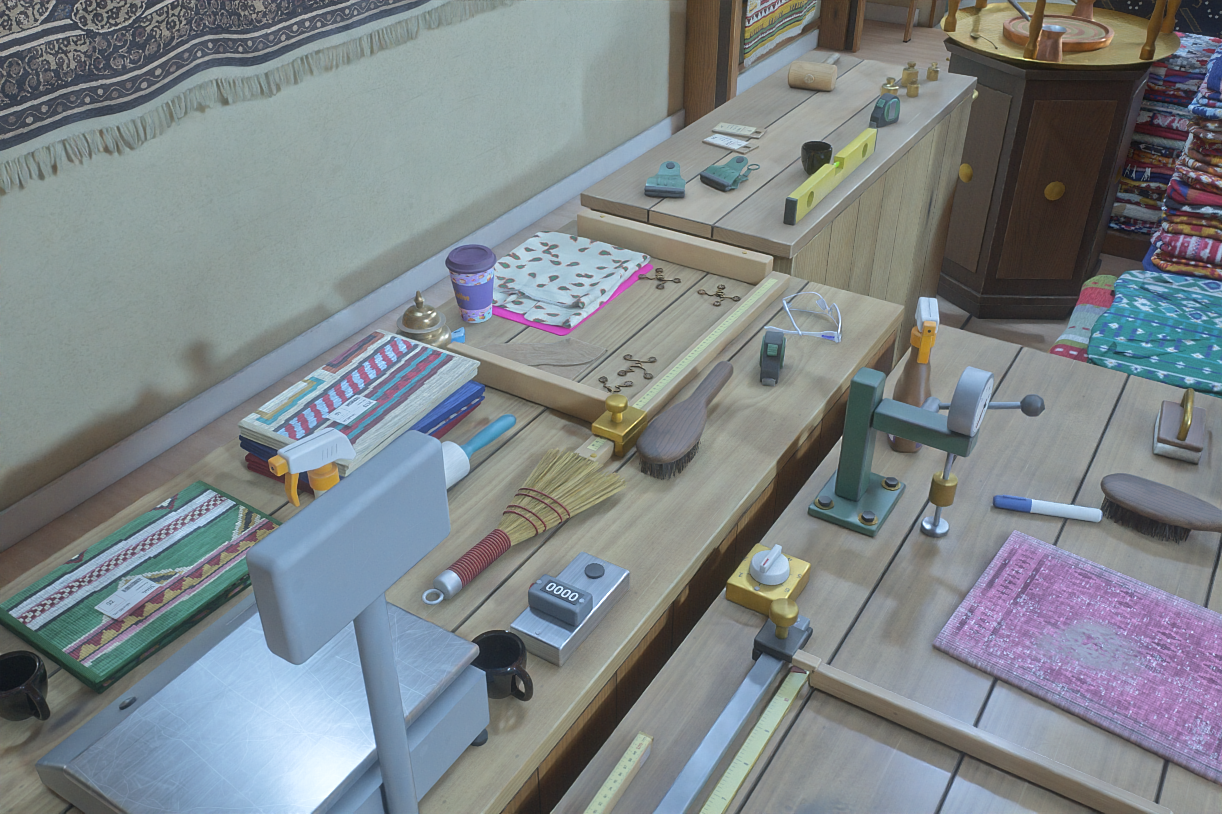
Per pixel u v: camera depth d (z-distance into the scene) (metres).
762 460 1.543
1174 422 1.595
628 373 1.733
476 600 1.314
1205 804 1.098
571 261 2.038
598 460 1.518
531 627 1.235
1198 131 2.093
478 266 1.795
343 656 1.100
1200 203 2.139
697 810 1.095
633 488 1.492
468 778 1.105
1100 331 1.931
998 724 1.182
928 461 1.572
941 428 1.352
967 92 2.787
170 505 1.428
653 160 2.370
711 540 1.407
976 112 3.268
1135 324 1.942
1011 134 3.177
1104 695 1.201
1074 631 1.281
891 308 1.904
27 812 1.074
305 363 3.325
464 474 1.491
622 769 1.113
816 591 1.353
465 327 1.856
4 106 2.283
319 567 0.780
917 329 1.512
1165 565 1.389
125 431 2.847
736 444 1.575
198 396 3.011
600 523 1.432
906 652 1.269
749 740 1.162
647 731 1.177
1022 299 3.451
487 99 3.721
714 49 4.718
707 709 1.201
